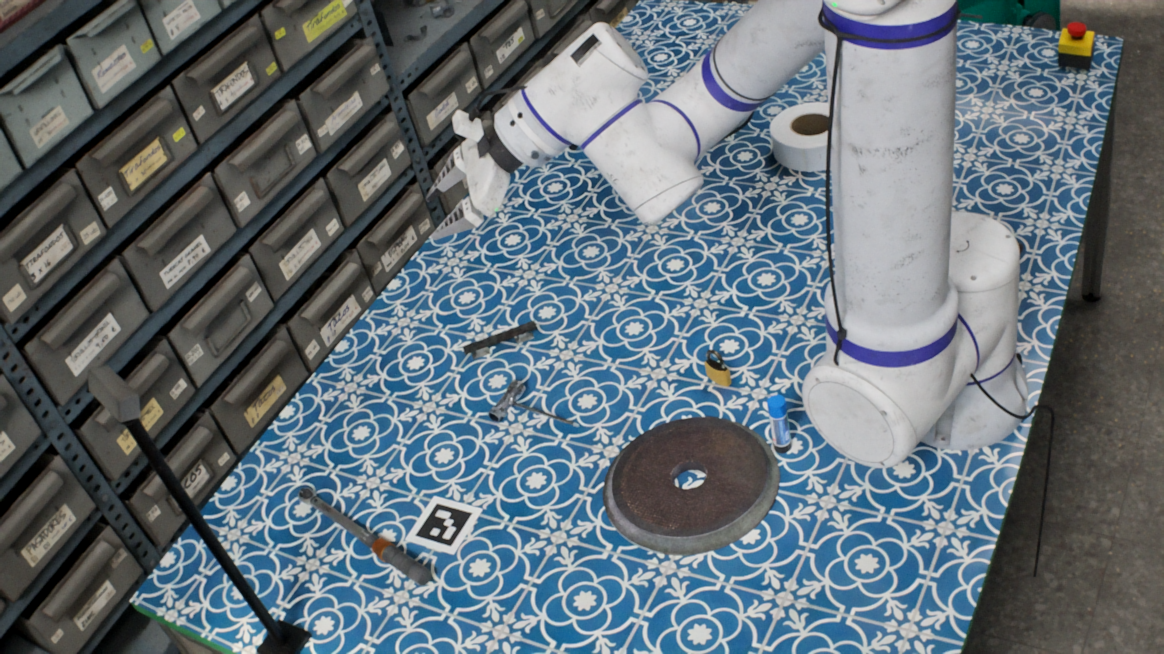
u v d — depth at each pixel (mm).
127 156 1711
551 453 1722
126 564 1842
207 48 2018
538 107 1474
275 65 1954
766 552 1510
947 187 1172
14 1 1525
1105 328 2631
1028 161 2014
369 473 1765
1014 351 1519
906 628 1378
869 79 1064
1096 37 2286
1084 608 2101
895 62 1042
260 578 1646
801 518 1539
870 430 1367
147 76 1725
